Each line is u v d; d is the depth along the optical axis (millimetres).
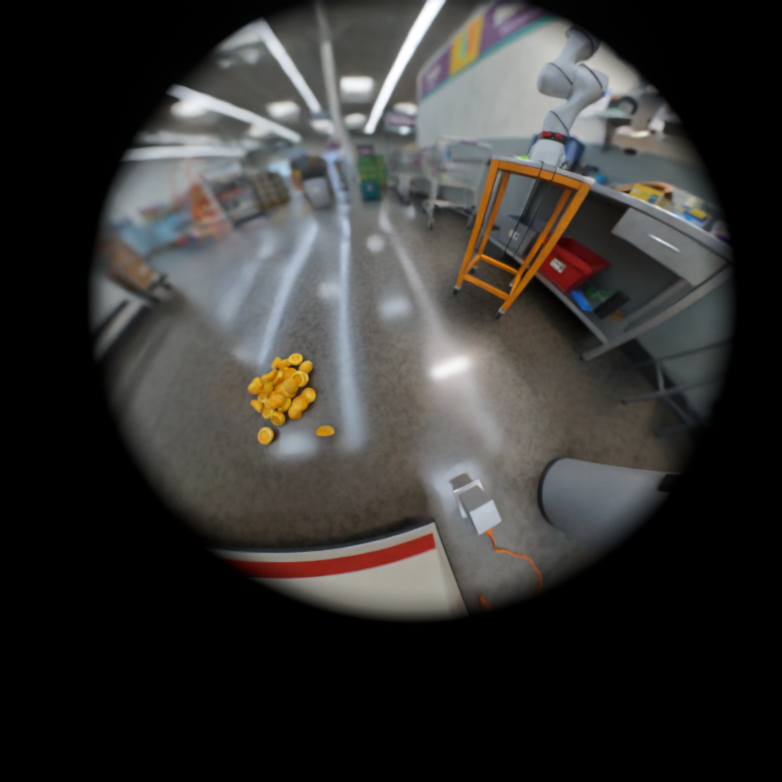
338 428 514
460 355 764
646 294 538
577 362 693
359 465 426
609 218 658
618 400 498
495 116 1112
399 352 772
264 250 1595
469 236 1803
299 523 250
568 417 503
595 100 186
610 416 456
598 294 727
